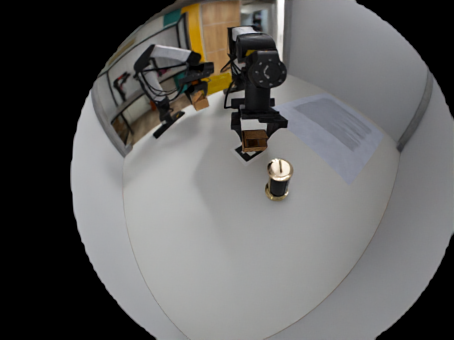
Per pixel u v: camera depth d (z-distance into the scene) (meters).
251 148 0.369
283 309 0.198
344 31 0.303
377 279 0.126
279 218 0.320
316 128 0.491
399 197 0.264
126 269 0.144
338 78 0.586
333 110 0.578
